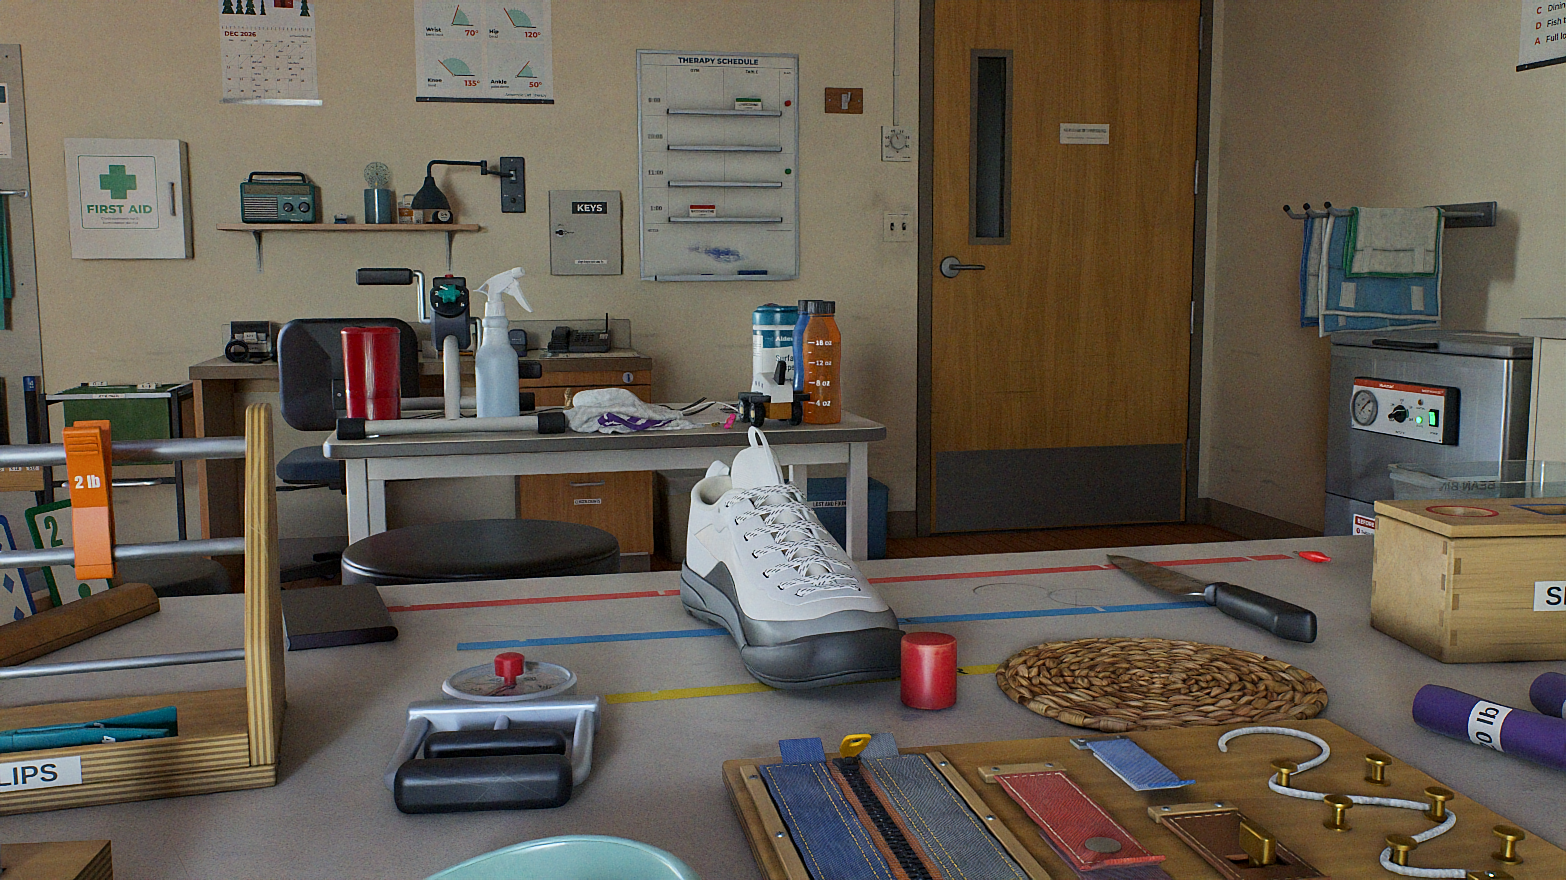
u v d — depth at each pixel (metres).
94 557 0.740
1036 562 1.246
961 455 5.277
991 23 5.108
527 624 1.037
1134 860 0.556
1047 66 5.174
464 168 4.769
